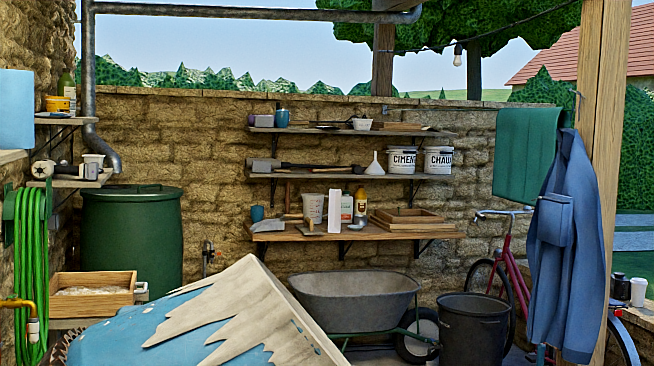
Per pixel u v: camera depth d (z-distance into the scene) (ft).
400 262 15.016
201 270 13.929
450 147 14.130
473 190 15.244
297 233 12.696
